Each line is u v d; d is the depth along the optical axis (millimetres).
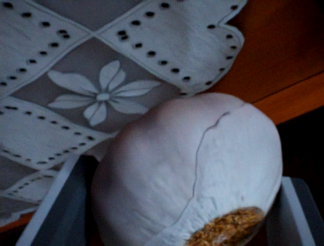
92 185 116
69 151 414
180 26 270
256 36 294
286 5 268
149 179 103
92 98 332
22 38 265
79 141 397
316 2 267
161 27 271
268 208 120
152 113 111
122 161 106
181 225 105
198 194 104
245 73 333
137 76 318
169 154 103
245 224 116
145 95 347
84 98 332
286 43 304
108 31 267
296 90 363
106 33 268
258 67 327
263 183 113
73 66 303
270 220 135
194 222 105
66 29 263
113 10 258
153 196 103
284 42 302
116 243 113
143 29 271
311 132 752
